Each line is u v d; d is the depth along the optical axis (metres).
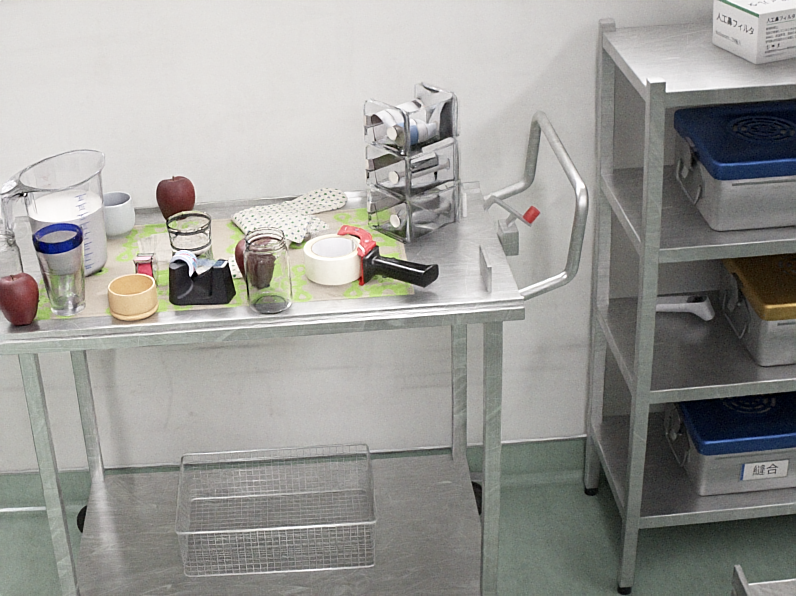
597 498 2.970
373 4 2.632
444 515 2.751
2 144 2.834
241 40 2.690
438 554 2.640
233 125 2.768
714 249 2.325
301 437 3.074
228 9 2.665
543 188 2.762
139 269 2.433
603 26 2.524
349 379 2.997
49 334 2.335
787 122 2.427
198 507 2.895
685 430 2.664
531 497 3.012
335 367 2.987
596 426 2.888
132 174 2.836
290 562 2.685
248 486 2.893
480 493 2.933
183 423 3.085
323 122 2.747
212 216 2.708
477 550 2.633
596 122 2.689
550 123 2.464
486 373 2.296
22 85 2.774
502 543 2.881
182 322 2.302
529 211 2.417
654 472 2.707
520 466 3.053
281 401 3.037
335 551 2.697
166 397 3.060
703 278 2.813
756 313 2.465
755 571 2.657
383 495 2.844
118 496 2.969
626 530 2.596
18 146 2.832
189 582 2.670
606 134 2.616
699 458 2.581
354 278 2.363
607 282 2.752
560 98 2.675
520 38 2.631
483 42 2.643
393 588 2.568
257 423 3.069
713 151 2.352
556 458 3.036
